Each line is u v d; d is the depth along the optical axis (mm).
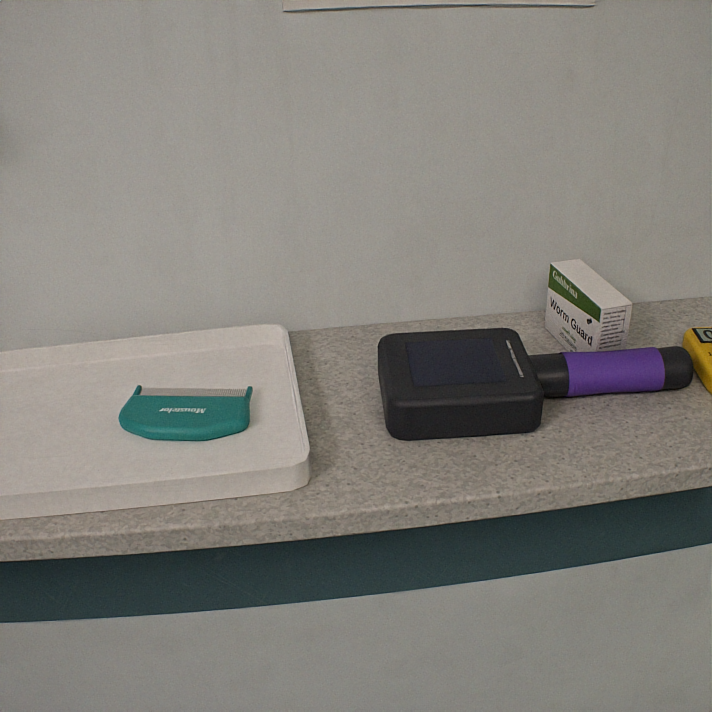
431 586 881
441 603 924
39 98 586
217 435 572
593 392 606
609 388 604
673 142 677
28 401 618
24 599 815
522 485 532
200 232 661
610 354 610
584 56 630
